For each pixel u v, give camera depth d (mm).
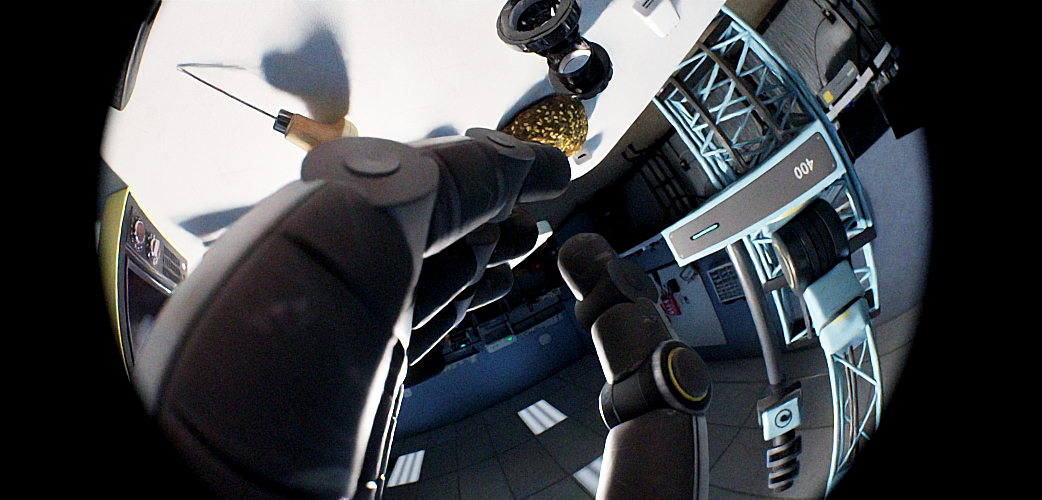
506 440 2861
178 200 74
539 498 1396
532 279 5974
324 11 73
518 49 116
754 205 266
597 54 145
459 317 103
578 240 106
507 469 2077
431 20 110
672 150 2298
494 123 221
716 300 2199
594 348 5093
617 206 3054
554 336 5507
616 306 81
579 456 1909
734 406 1309
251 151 107
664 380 52
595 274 94
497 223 92
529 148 74
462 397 4484
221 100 66
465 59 146
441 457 2723
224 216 125
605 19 151
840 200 793
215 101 63
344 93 123
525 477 1822
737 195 289
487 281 109
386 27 101
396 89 142
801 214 247
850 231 183
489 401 4562
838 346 103
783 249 256
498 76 172
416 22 107
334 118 134
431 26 114
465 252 74
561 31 100
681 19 165
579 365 4957
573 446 2154
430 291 61
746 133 1509
